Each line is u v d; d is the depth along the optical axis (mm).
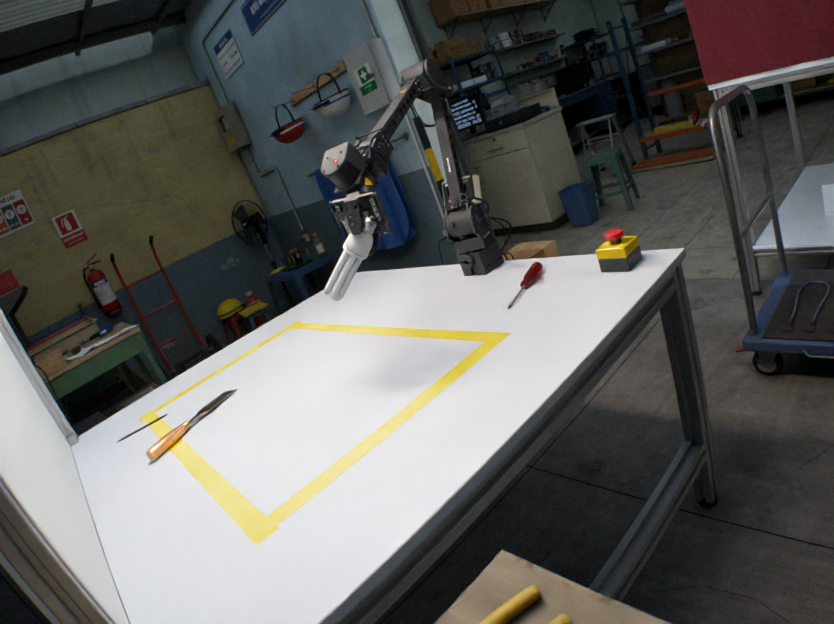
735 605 981
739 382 1634
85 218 4038
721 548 1123
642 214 3678
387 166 1031
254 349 1572
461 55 6069
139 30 4152
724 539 1142
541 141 4003
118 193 4198
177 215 4523
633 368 1969
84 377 2214
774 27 1534
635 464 1503
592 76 8603
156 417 1329
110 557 764
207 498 837
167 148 4442
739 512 1191
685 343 1083
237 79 4247
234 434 1041
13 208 3681
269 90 3976
